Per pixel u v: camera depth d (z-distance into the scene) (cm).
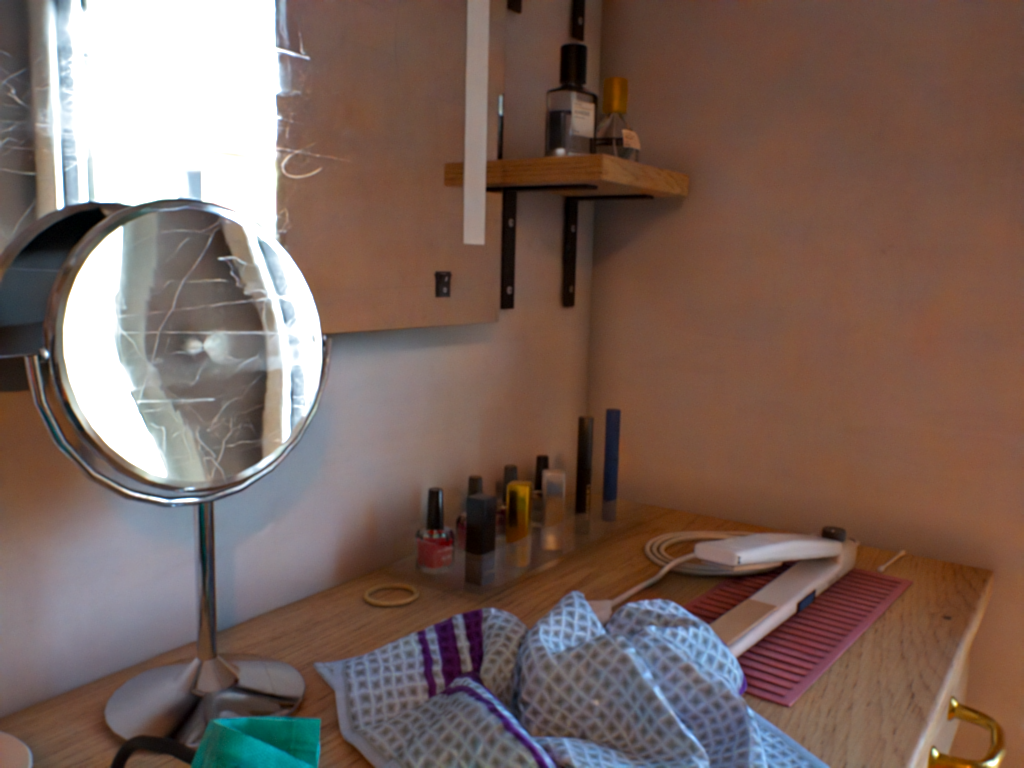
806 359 94.0
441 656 55.7
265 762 31.5
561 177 83.1
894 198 87.5
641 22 100.7
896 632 68.3
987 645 86.8
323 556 74.5
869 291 89.7
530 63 92.5
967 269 84.5
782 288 94.7
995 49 81.3
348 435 75.5
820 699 57.3
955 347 85.7
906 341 88.2
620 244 105.1
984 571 82.9
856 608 72.3
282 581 70.9
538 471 91.9
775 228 94.5
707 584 77.7
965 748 88.9
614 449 93.4
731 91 95.7
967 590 77.8
